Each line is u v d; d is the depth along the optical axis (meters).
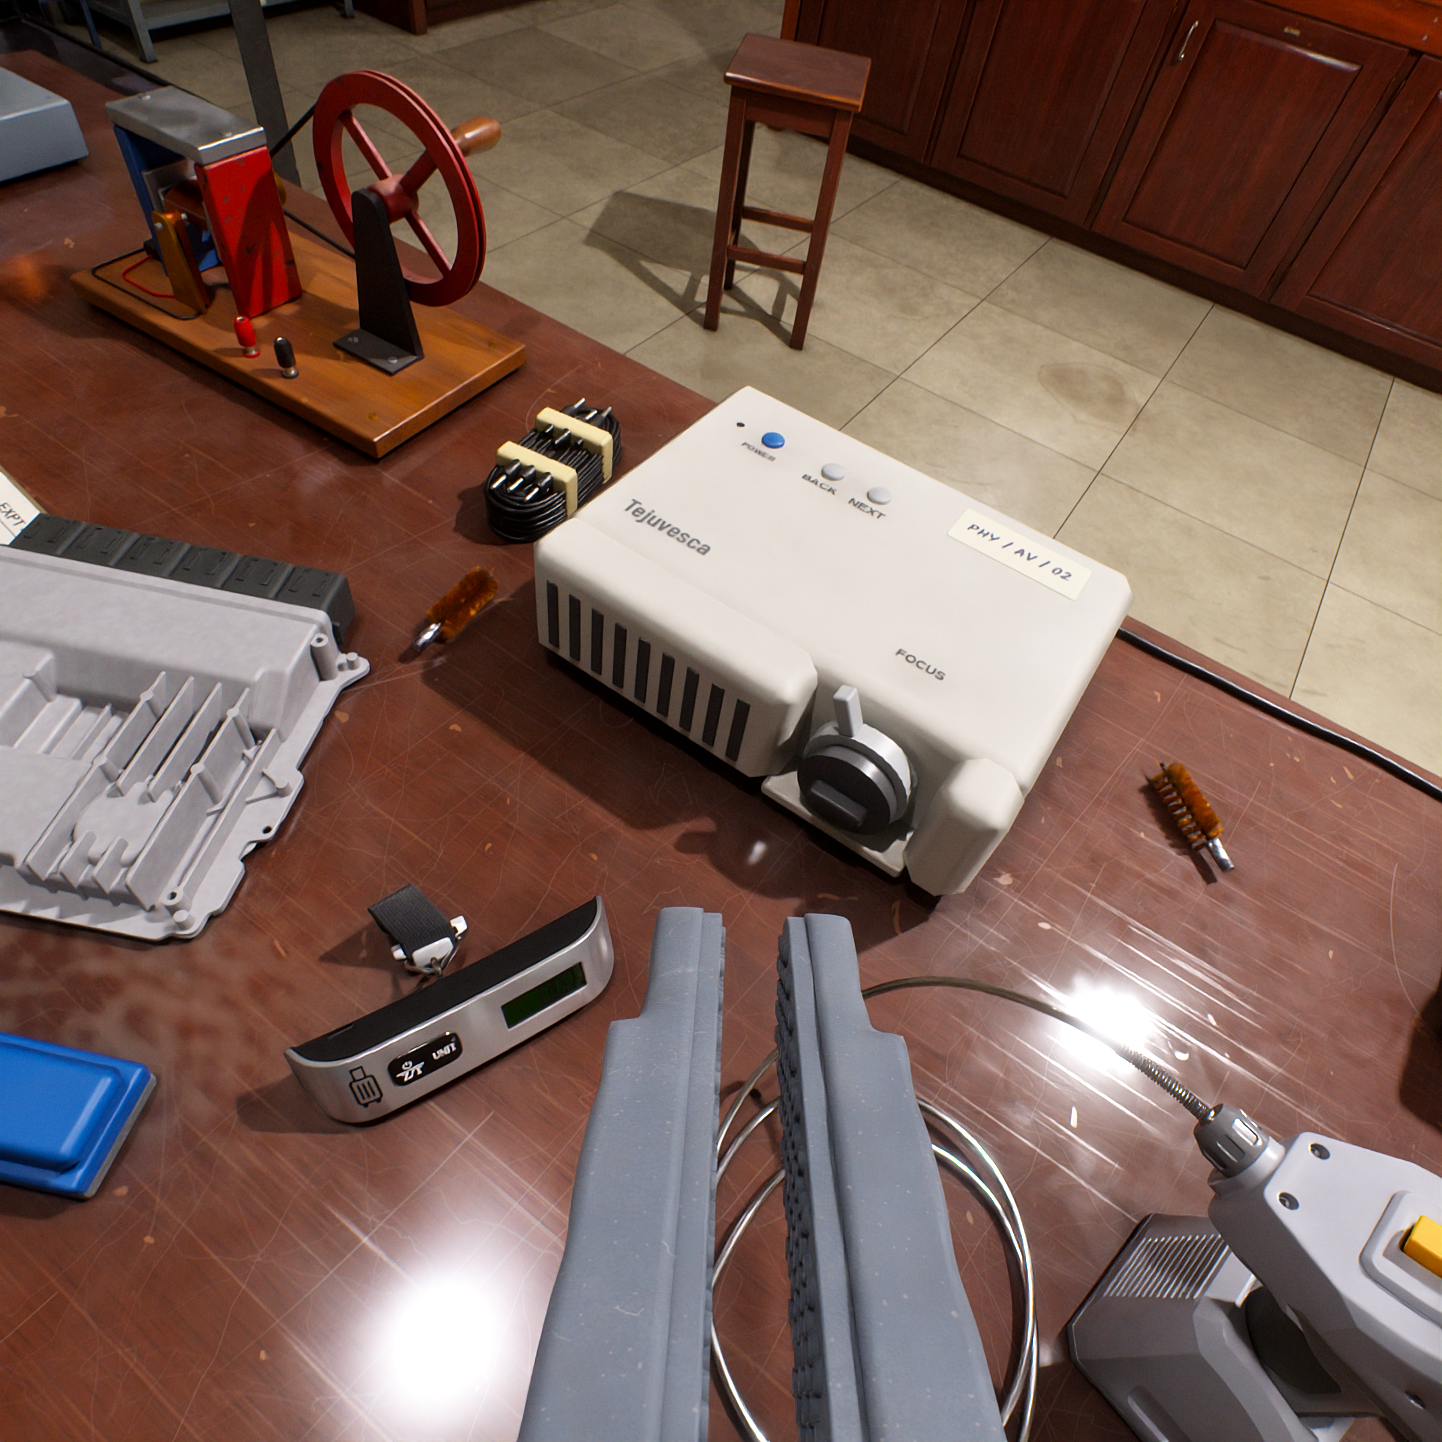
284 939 0.437
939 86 3.058
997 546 0.537
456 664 0.554
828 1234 0.095
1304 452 2.541
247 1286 0.353
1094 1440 0.358
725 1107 0.417
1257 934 0.511
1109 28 2.708
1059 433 2.436
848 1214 0.096
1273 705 0.616
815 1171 0.102
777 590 0.490
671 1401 0.078
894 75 3.114
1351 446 2.594
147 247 0.732
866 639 0.476
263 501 0.618
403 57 3.430
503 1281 0.365
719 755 0.508
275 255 0.695
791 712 0.462
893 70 3.107
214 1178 0.374
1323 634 2.069
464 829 0.486
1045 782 0.558
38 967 0.415
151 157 0.660
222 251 0.664
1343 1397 0.286
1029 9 2.789
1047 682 0.474
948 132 3.129
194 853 0.449
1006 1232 0.398
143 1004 0.411
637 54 3.777
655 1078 0.114
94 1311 0.342
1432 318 2.698
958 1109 0.430
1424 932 0.526
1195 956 0.497
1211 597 2.097
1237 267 2.900
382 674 0.542
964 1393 0.079
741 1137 0.405
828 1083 0.115
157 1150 0.377
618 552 0.492
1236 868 0.537
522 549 0.622
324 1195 0.375
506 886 0.469
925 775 0.465
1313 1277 0.263
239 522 0.603
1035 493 2.256
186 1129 0.383
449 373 0.697
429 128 0.589
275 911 0.445
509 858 0.479
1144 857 0.533
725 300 2.636
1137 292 3.022
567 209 2.853
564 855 0.484
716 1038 0.123
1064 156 2.977
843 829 0.487
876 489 0.551
